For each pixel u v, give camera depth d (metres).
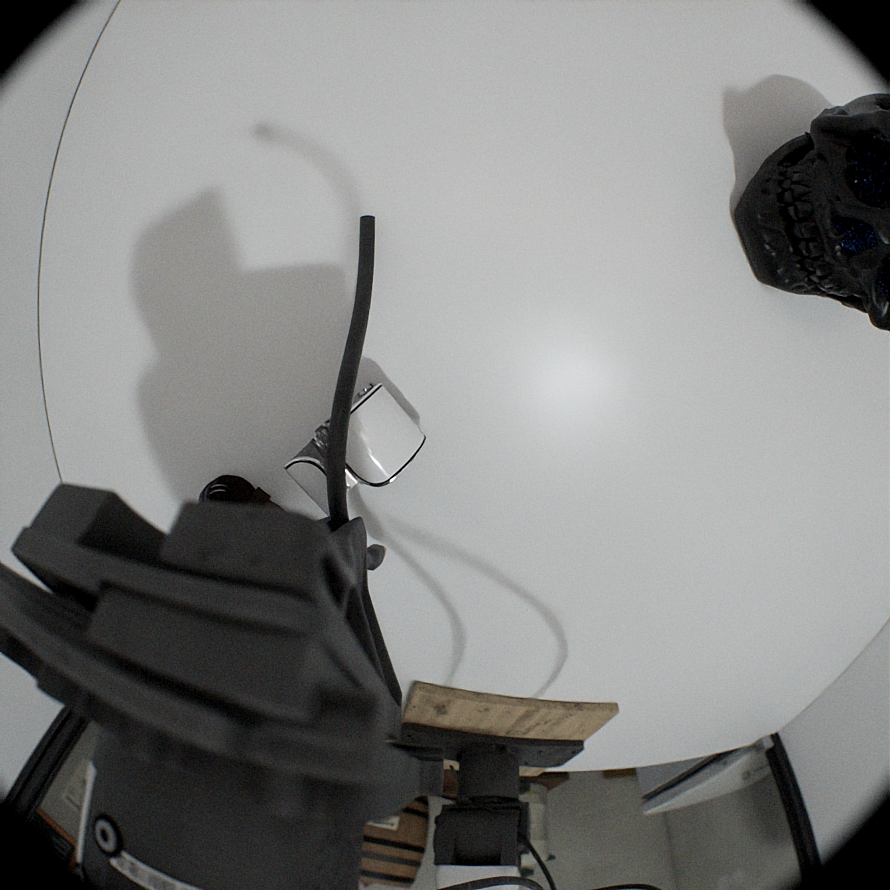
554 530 0.211
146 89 0.119
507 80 0.122
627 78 0.112
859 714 0.209
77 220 0.156
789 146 0.086
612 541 0.211
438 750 0.081
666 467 0.190
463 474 0.203
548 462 0.195
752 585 0.219
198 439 0.212
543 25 0.104
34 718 0.159
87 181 0.144
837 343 0.144
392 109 0.133
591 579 0.224
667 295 0.155
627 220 0.144
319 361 0.186
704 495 0.194
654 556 0.213
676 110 0.115
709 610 0.231
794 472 0.181
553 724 0.286
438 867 0.165
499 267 0.161
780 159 0.096
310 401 0.195
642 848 0.878
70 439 0.231
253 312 0.178
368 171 0.147
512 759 0.281
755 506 0.193
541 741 0.297
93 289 0.177
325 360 0.185
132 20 0.083
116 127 0.129
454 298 0.168
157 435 0.215
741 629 0.239
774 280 0.130
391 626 0.257
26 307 0.170
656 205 0.139
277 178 0.150
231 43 0.111
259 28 0.108
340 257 0.165
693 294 0.153
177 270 0.171
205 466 0.219
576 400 0.181
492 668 0.269
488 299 0.167
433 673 0.278
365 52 0.119
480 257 0.160
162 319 0.183
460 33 0.111
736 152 0.117
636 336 0.165
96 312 0.184
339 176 0.149
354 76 0.125
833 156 0.061
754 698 0.294
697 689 0.278
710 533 0.204
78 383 0.207
